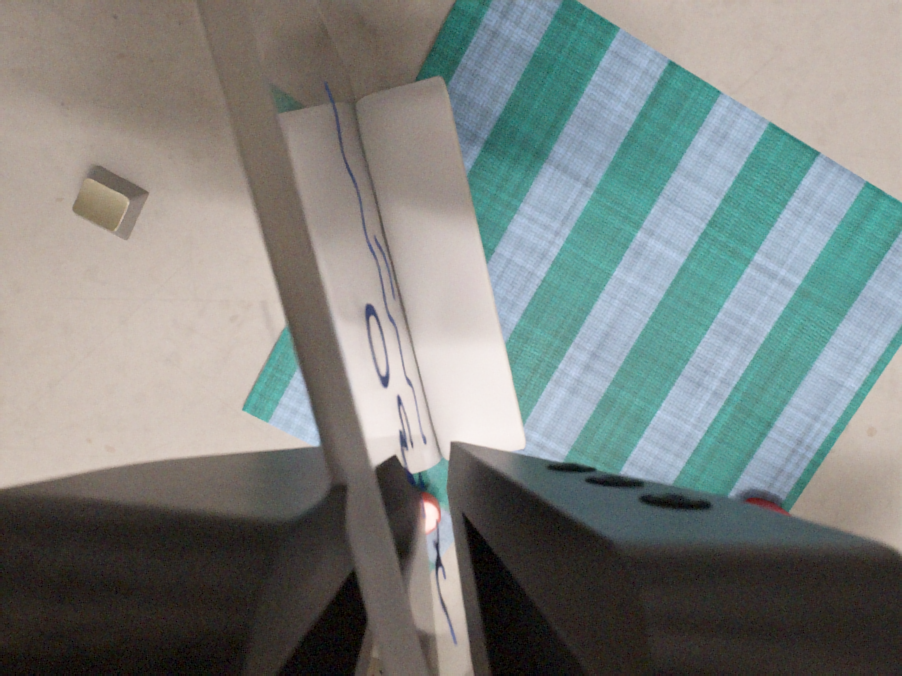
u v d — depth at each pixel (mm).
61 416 203
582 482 62
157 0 184
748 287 204
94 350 200
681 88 193
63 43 185
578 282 201
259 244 197
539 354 205
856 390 212
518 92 191
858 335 209
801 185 200
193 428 205
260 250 197
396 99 140
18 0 183
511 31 188
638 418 210
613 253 200
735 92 196
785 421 212
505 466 73
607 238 200
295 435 205
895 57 197
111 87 188
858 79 197
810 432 213
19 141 189
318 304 50
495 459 80
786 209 201
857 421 216
